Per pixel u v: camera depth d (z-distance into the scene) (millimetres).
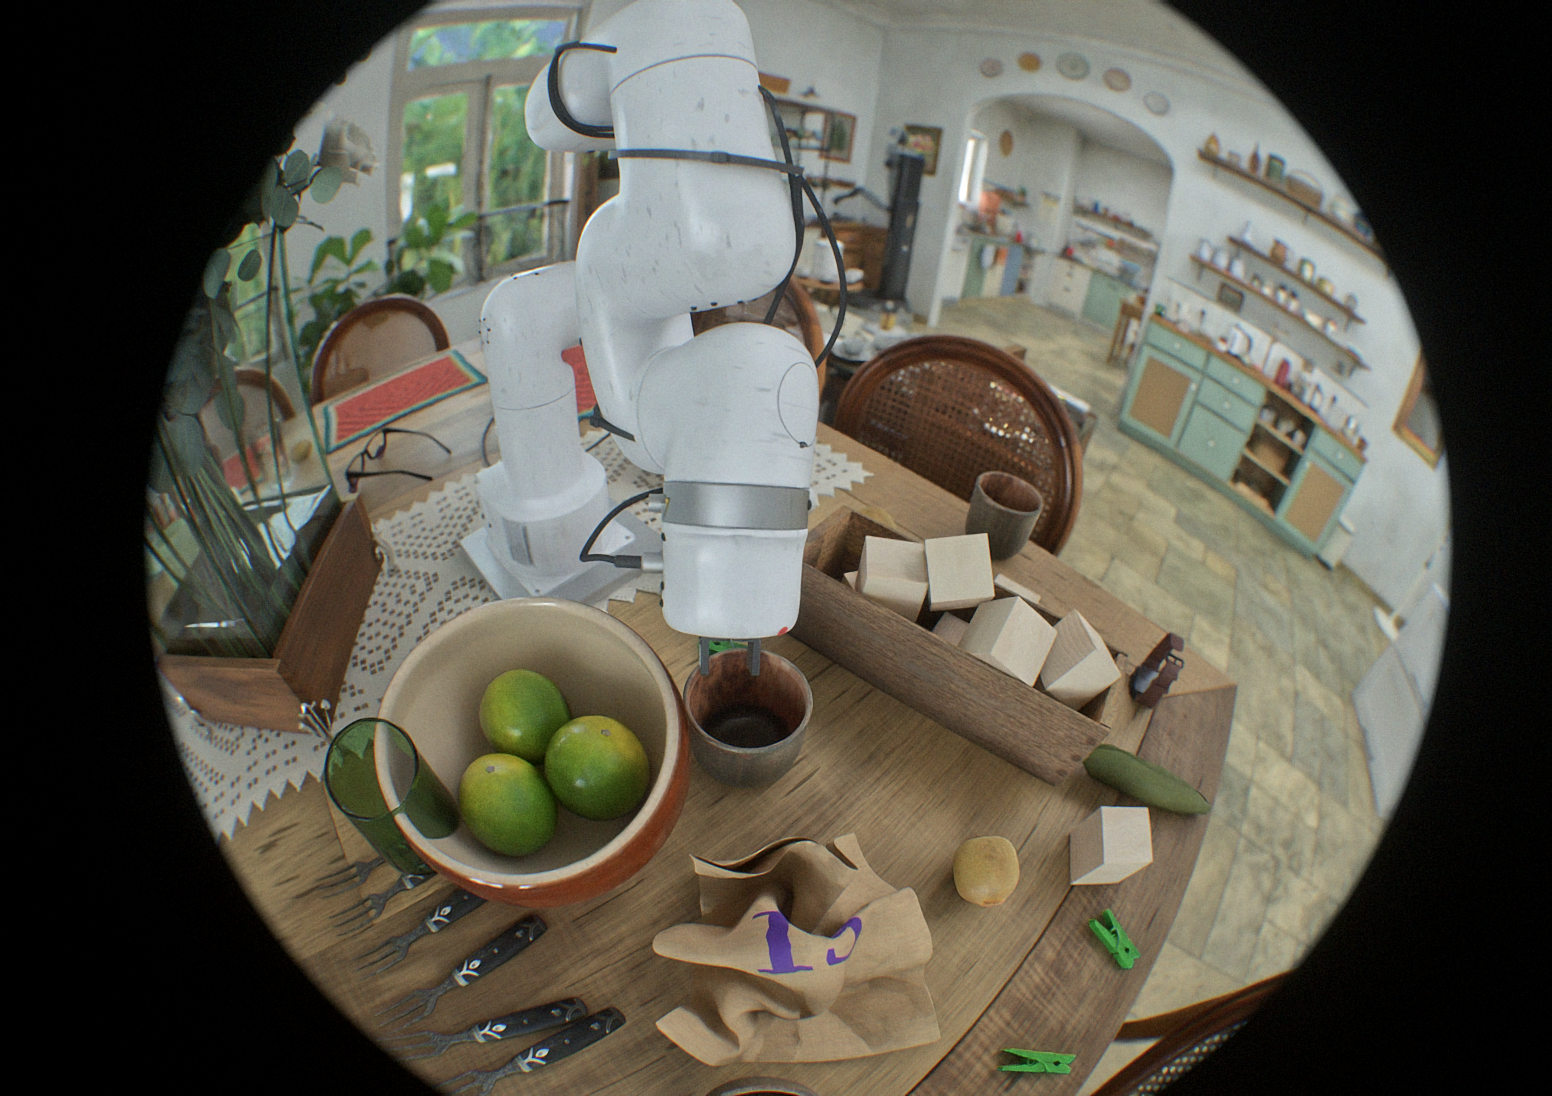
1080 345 5133
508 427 398
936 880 317
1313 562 2295
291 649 254
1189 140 1967
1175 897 279
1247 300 2292
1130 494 2466
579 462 468
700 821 342
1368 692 1231
